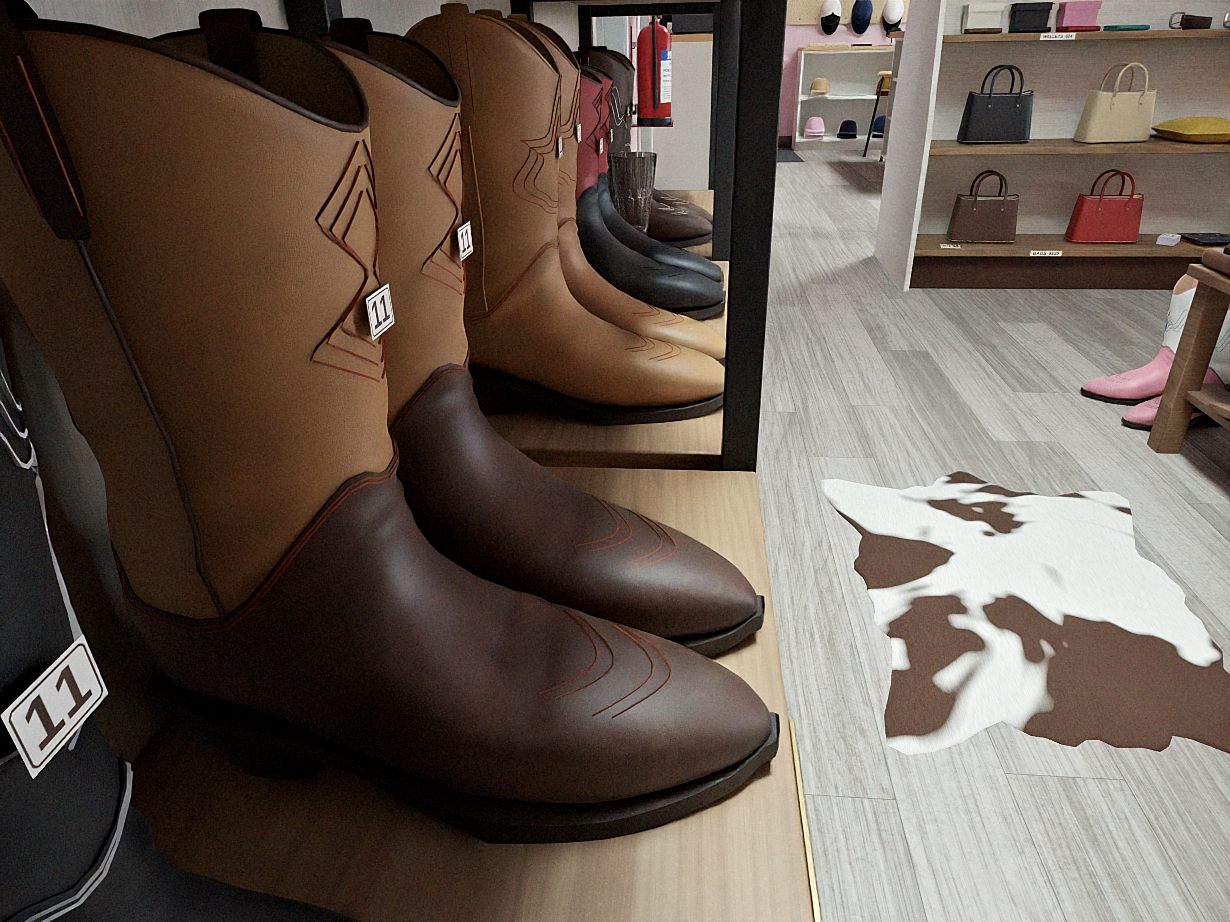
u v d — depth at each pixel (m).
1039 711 1.147
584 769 0.349
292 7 0.551
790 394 2.206
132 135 0.232
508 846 0.367
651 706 0.365
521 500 0.463
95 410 0.290
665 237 1.429
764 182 0.577
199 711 0.374
